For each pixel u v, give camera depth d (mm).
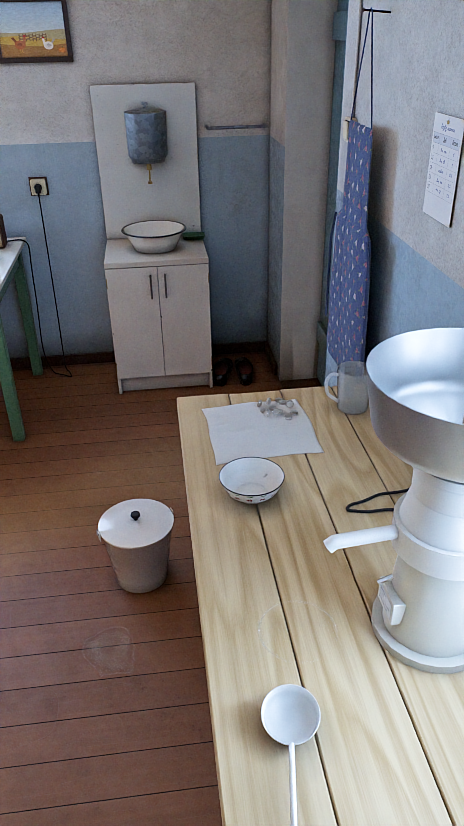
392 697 989
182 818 1612
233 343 3877
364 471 1488
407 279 1654
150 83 3130
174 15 3016
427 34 1433
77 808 1638
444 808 848
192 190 3387
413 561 960
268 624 1113
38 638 2098
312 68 2833
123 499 2708
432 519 928
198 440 1613
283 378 3584
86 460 2959
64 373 3714
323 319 3348
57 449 3041
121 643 2074
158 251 3210
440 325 1481
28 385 3596
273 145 3245
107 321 3718
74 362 3803
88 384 3593
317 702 984
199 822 1603
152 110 3034
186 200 3409
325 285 3256
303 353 3521
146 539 2127
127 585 2240
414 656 1032
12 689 1937
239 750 921
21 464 2942
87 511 2645
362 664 1040
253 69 3166
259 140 3331
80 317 3687
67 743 1787
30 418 3289
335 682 1013
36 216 3386
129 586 2239
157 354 3377
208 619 1125
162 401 3413
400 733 938
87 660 2021
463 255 1345
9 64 3034
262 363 3775
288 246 3215
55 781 1698
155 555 2165
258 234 3573
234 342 3880
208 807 1634
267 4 3038
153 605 2208
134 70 3107
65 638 2095
